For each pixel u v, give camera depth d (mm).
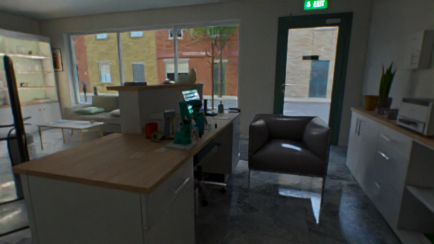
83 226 982
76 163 1084
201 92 2880
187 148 1273
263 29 3917
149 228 904
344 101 3774
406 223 1550
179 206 1175
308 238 1655
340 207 2052
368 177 2098
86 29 4931
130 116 1631
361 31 3521
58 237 1044
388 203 1702
